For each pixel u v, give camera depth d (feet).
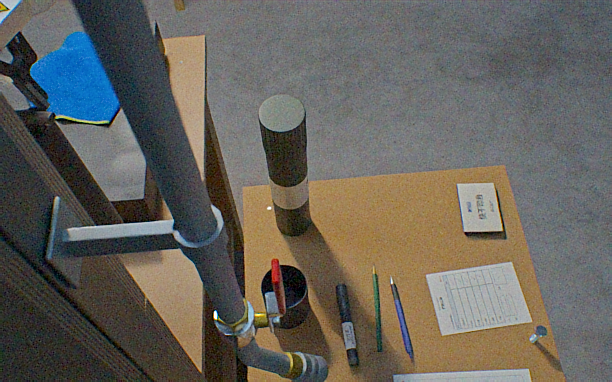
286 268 3.151
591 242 6.180
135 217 3.380
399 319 3.236
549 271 6.048
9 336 1.079
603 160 6.655
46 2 8.210
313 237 3.532
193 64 4.074
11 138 0.917
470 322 3.229
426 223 3.539
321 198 3.659
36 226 0.977
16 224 0.909
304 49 7.694
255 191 3.707
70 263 1.072
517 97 7.144
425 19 7.845
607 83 7.178
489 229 3.447
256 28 7.920
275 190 3.138
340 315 3.290
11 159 0.910
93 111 3.518
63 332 1.081
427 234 3.503
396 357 3.161
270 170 3.001
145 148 0.797
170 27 8.010
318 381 1.894
